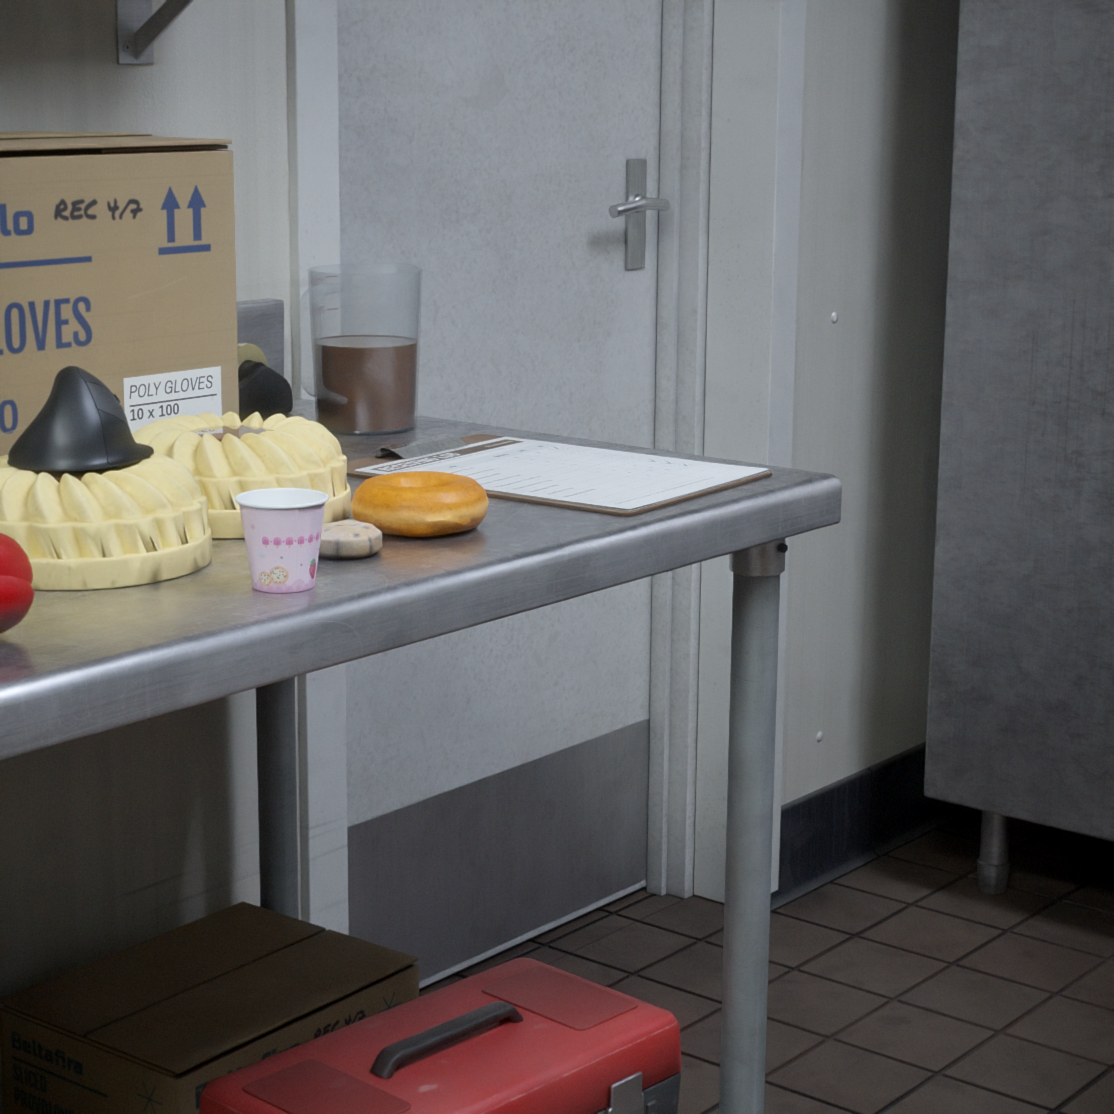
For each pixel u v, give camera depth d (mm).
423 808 2928
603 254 3056
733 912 1984
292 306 2391
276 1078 1876
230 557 1585
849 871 3434
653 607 3256
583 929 3207
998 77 3017
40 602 1451
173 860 2376
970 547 3162
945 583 3197
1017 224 3035
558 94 2935
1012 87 3007
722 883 3298
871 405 3346
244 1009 2066
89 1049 2011
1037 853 3529
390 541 1641
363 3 2637
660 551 1723
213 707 2389
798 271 3141
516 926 3119
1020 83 2999
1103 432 3004
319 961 2177
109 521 1488
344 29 2619
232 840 2439
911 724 3582
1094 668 3069
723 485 1849
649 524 1717
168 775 2353
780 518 1848
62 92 2122
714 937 3182
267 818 2362
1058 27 2951
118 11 2154
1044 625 3107
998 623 3153
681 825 3305
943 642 3215
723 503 1795
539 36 2889
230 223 1840
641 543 1703
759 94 3036
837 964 3090
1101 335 2983
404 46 2700
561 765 3146
